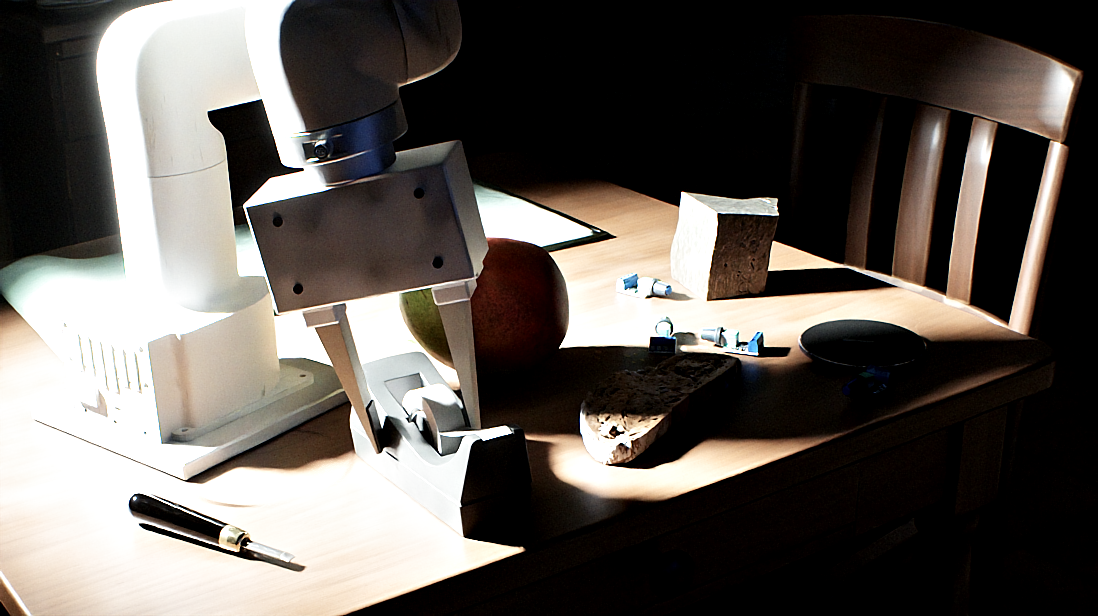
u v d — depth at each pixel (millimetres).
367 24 828
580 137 4802
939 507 1198
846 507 1115
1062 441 2690
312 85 833
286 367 1132
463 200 884
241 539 910
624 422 1022
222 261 1048
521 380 1135
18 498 1000
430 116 2846
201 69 985
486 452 898
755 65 5762
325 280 901
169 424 1035
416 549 913
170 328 1020
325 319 930
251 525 950
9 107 2702
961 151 4497
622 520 940
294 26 818
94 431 1062
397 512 956
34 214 2736
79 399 1076
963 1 4303
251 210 888
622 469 995
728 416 1062
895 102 4815
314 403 1085
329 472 1012
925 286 1650
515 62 2893
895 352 1137
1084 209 3973
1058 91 1428
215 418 1053
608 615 1018
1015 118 1488
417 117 2832
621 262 1369
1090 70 4552
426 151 892
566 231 1430
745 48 6081
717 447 1018
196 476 1016
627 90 5409
